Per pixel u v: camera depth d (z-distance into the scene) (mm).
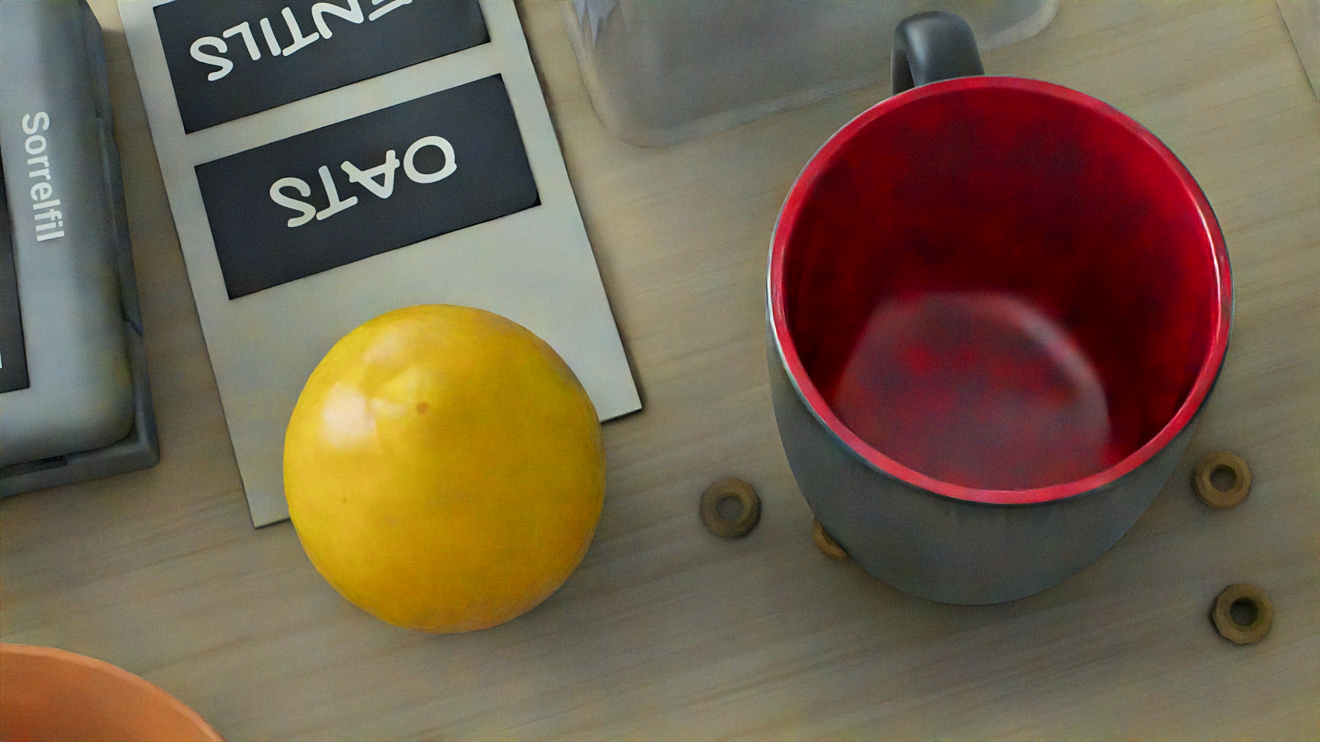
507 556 502
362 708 558
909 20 532
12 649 513
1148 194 512
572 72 598
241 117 595
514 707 557
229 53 599
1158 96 591
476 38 598
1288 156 586
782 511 567
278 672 561
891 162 523
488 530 496
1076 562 521
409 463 489
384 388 494
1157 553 562
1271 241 581
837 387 564
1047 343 567
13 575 569
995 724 552
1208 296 495
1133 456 478
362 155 591
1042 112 510
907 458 559
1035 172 532
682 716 555
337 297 582
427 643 561
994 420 561
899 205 541
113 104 599
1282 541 561
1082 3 598
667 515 568
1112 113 503
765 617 561
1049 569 517
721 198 588
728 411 574
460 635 562
